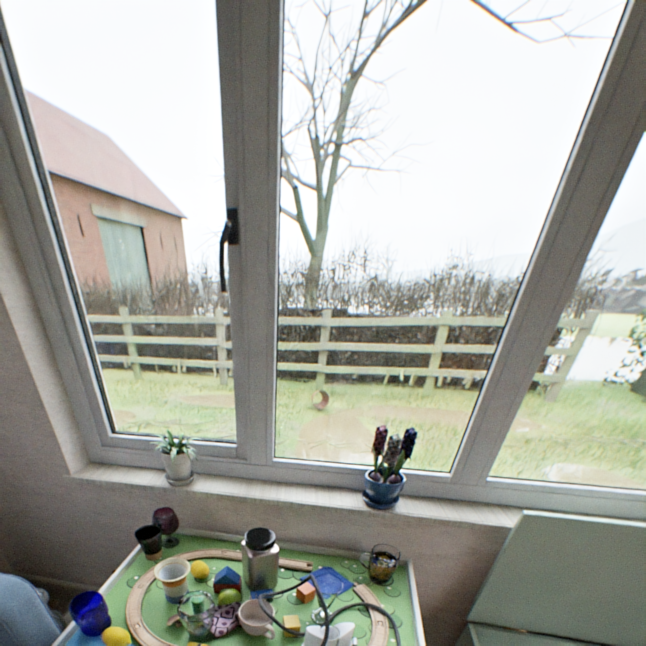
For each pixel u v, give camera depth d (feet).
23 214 2.923
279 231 2.639
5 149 2.684
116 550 4.778
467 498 3.486
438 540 3.450
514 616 3.541
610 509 3.215
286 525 3.799
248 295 2.880
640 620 3.218
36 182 2.810
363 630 2.922
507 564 3.217
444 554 3.532
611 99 1.903
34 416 3.727
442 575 3.698
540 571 3.177
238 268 2.820
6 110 2.574
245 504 3.760
